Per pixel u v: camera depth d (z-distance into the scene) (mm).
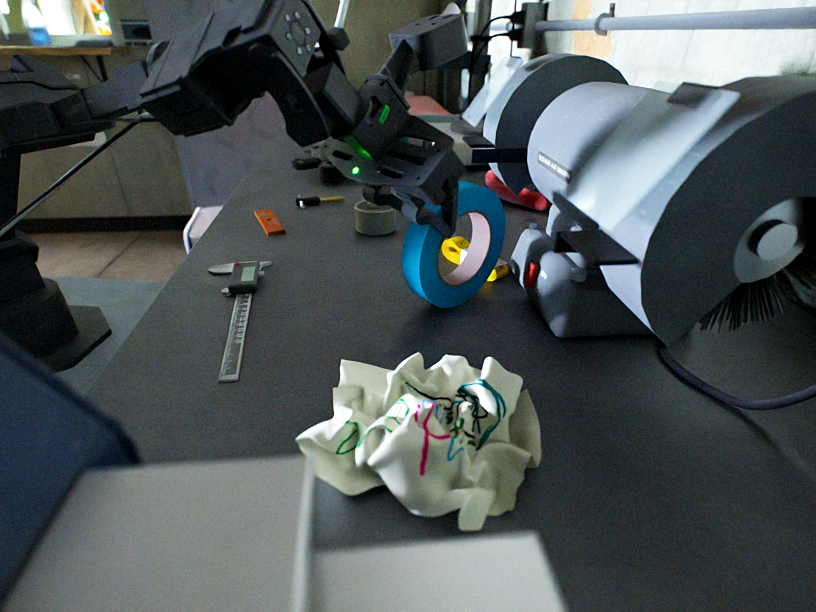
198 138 2363
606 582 249
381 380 384
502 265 545
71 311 754
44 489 130
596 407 365
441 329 459
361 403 351
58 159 2766
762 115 237
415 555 153
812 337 454
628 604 239
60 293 674
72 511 128
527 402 343
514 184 586
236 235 664
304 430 341
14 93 421
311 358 416
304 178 925
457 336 449
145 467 141
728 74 616
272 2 286
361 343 437
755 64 572
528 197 761
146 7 2067
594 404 368
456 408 336
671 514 284
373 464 276
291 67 283
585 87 462
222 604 108
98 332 703
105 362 654
